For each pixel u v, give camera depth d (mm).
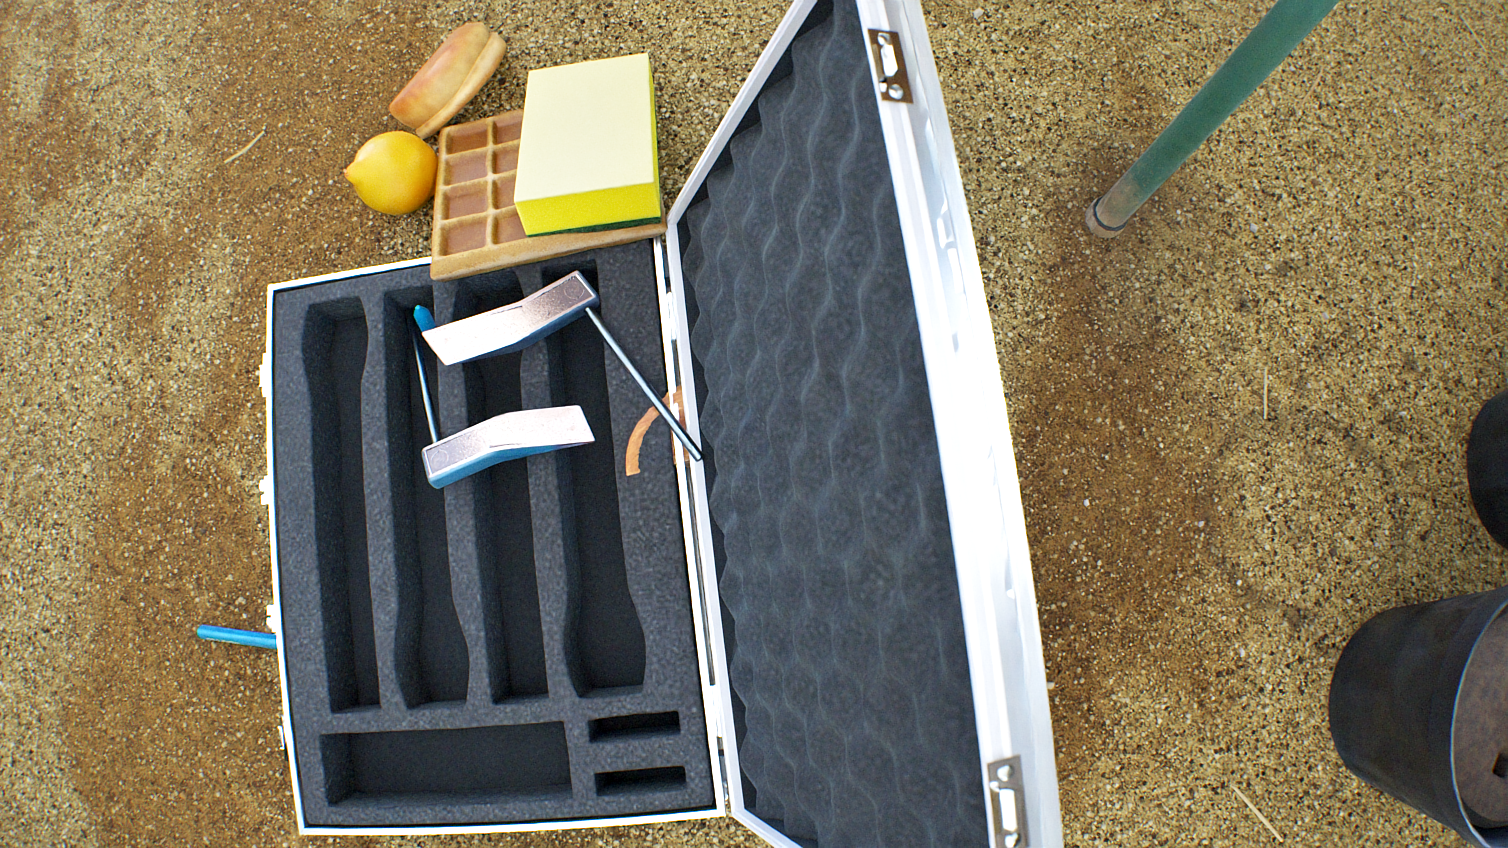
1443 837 546
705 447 564
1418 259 636
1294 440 612
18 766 587
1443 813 422
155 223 674
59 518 627
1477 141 657
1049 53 677
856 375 355
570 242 575
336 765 553
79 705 597
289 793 583
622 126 576
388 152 603
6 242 679
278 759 588
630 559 556
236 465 631
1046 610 596
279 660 548
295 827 578
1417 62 673
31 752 590
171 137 690
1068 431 619
